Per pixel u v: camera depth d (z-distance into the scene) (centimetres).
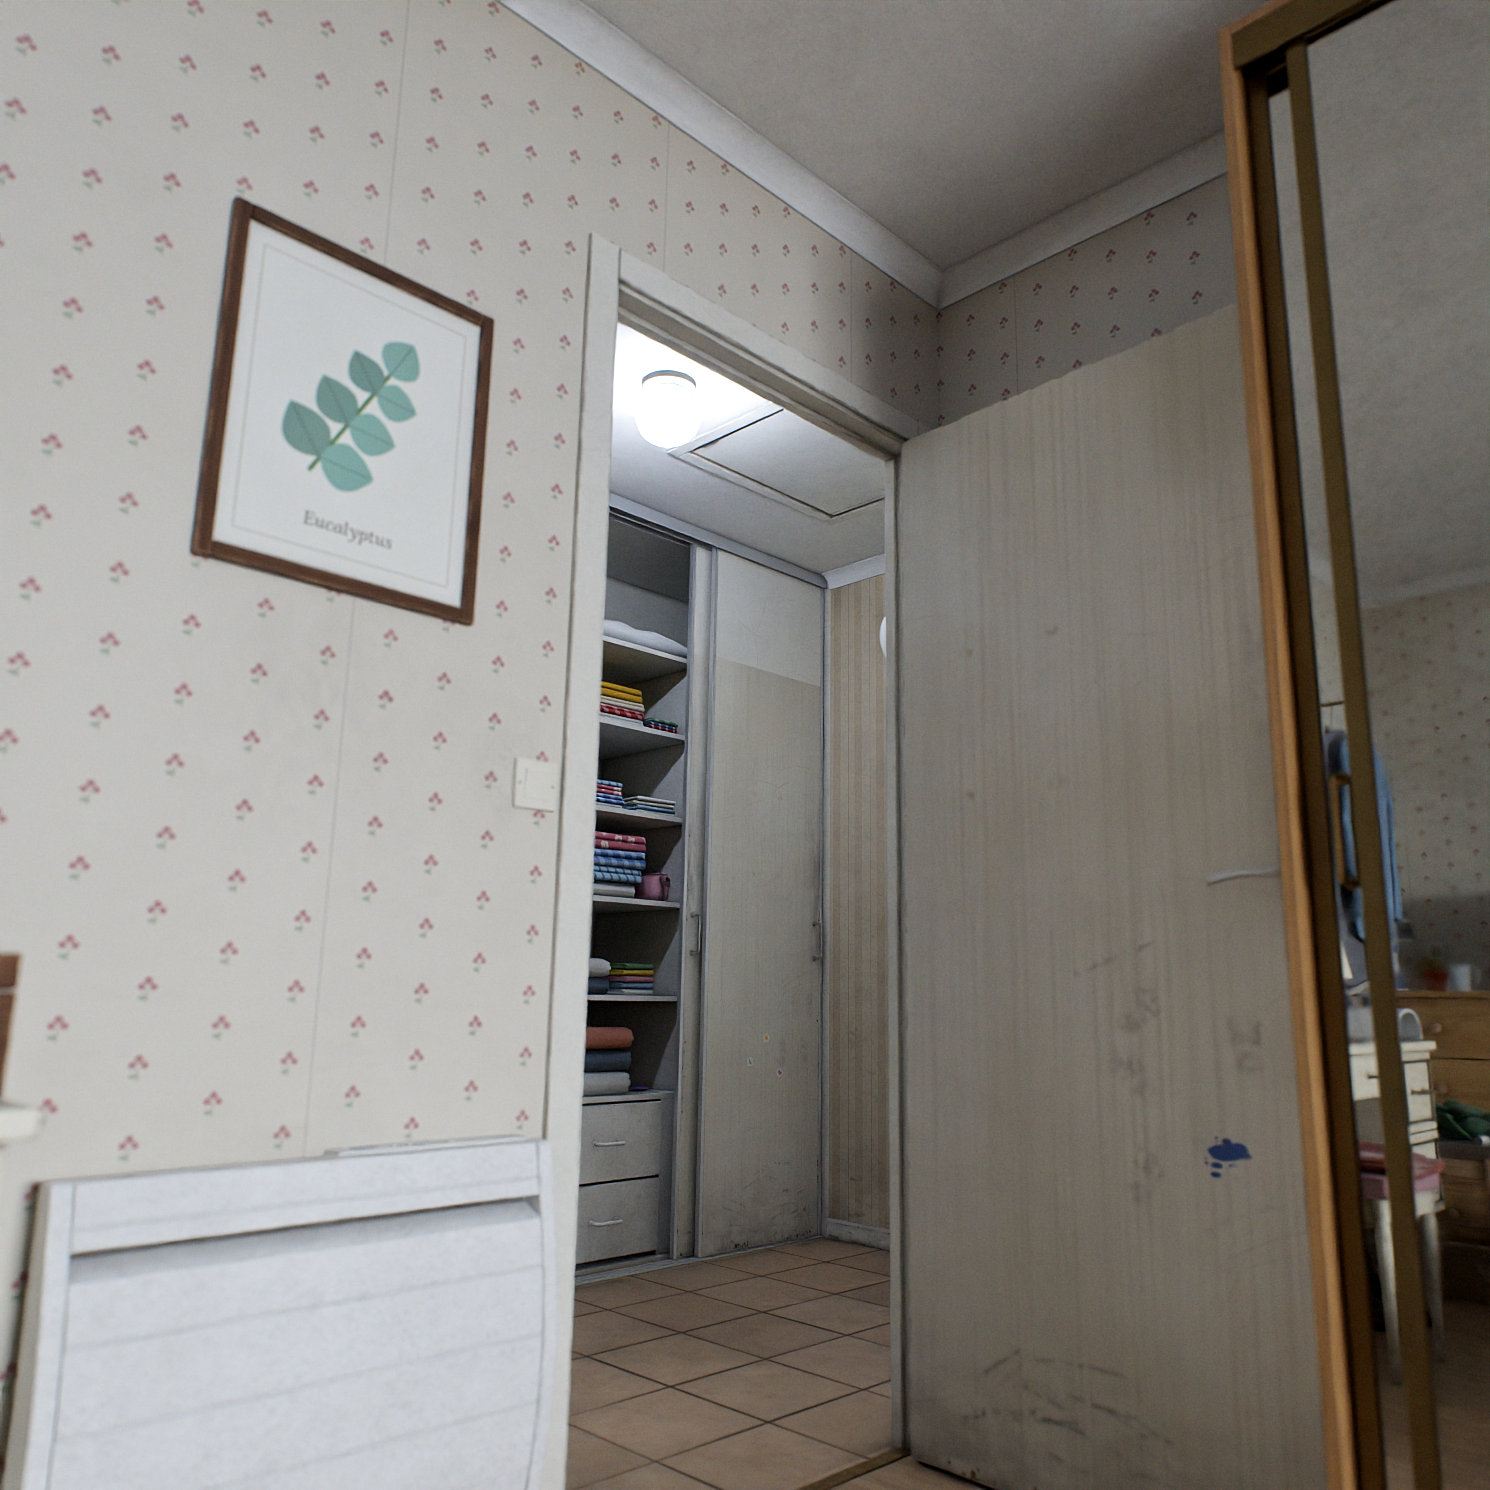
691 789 412.0
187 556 146.2
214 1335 126.2
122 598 140.1
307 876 151.7
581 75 206.0
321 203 166.2
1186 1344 184.6
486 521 179.0
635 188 211.9
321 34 169.8
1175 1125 191.2
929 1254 221.9
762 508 407.5
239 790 147.0
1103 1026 203.2
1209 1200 185.4
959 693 237.3
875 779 439.3
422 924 162.4
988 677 232.6
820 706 462.4
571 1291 170.2
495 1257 151.7
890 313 265.2
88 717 135.7
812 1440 228.0
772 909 427.8
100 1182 123.1
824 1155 428.1
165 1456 120.8
